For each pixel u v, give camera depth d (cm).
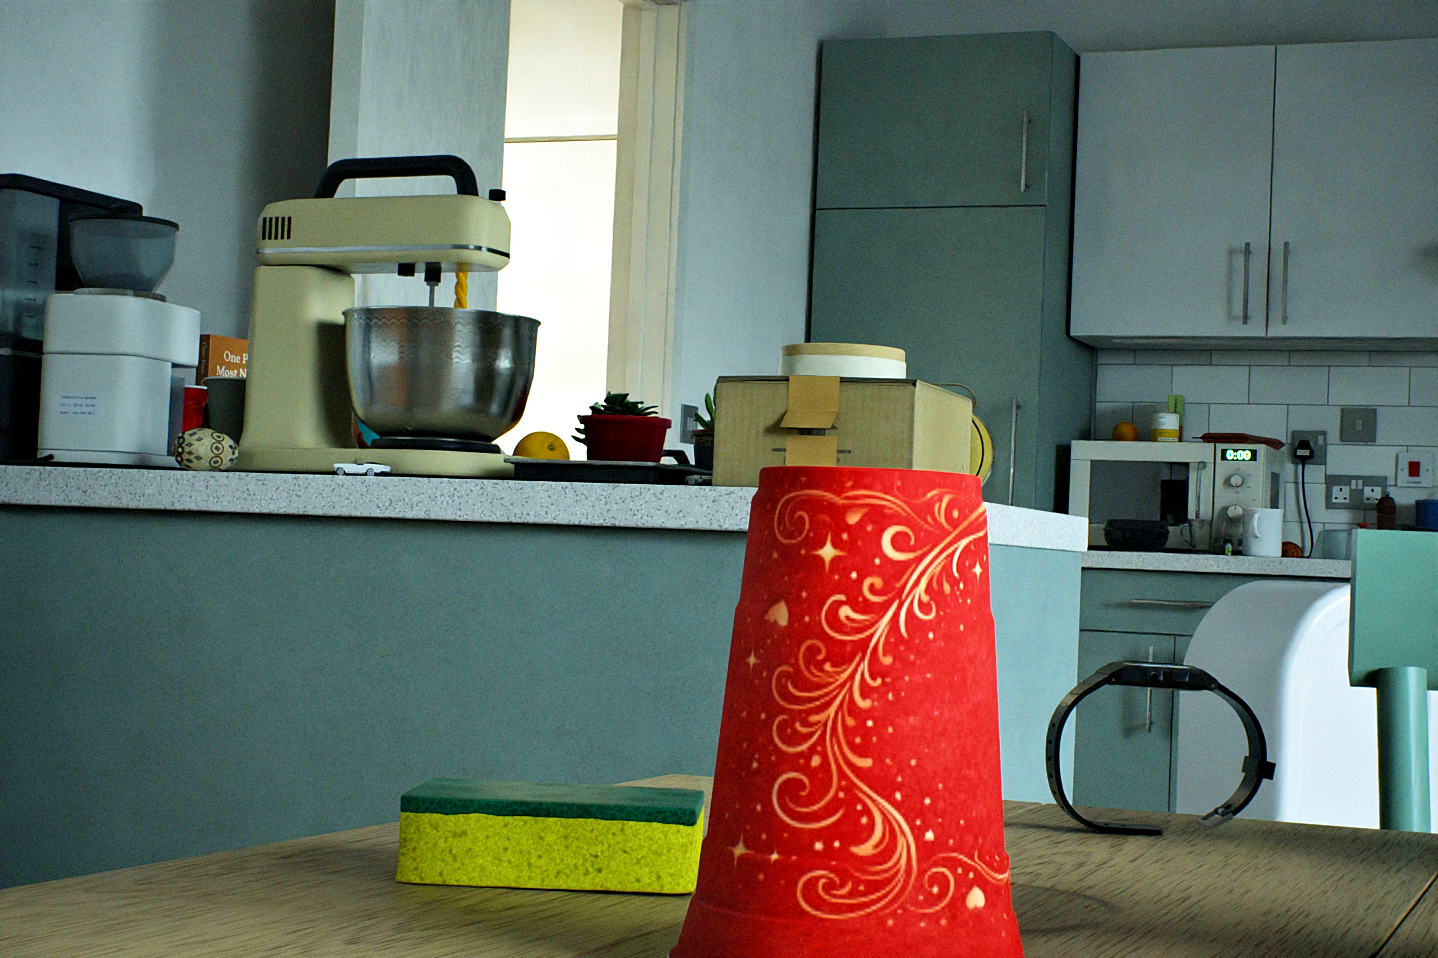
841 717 48.3
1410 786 115.2
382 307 235.7
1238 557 541.3
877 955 47.4
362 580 231.1
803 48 582.3
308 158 371.2
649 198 508.1
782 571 49.4
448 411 236.0
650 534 220.0
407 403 235.7
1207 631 326.4
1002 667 234.2
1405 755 115.5
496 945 52.9
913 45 580.4
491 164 407.7
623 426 252.7
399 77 344.6
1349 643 119.3
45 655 244.6
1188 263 577.8
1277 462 582.0
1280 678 312.5
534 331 243.0
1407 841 83.4
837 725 48.3
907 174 579.3
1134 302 582.2
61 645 243.9
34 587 245.5
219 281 349.2
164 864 63.8
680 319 509.2
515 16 687.4
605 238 673.2
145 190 331.5
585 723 221.5
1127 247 583.5
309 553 233.5
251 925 54.2
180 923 54.1
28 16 306.7
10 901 56.2
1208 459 565.2
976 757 49.3
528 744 223.6
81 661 242.9
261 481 232.4
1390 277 559.8
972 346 571.1
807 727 48.5
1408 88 560.4
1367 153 563.2
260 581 235.4
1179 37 614.8
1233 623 323.9
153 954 49.9
